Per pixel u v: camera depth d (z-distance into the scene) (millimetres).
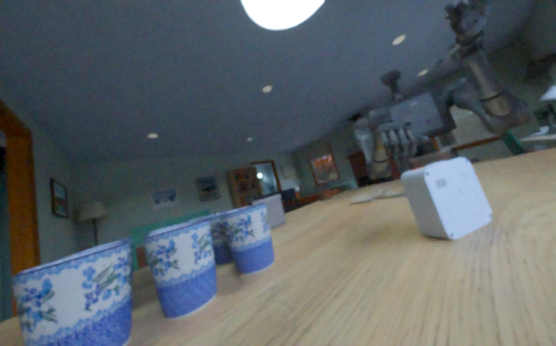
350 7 1684
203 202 4490
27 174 1719
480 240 187
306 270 225
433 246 200
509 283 124
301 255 280
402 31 2177
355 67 2654
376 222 345
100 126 2429
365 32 2036
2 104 1420
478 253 166
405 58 2771
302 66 2320
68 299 143
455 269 153
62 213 2399
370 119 761
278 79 2451
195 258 203
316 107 3670
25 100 1738
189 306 192
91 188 3317
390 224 312
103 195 3391
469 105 862
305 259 260
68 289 144
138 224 3588
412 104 1086
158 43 1538
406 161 1261
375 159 869
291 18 801
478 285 129
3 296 1856
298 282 201
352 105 4079
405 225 288
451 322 107
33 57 1389
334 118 4622
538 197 257
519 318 99
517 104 658
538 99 3016
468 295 123
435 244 203
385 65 2815
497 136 3356
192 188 4422
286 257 288
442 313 115
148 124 2682
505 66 3231
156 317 208
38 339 135
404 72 3202
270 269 258
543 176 351
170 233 195
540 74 2786
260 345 128
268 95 2771
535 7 2299
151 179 3942
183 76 1963
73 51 1423
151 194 3849
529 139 1677
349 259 223
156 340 166
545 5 2111
